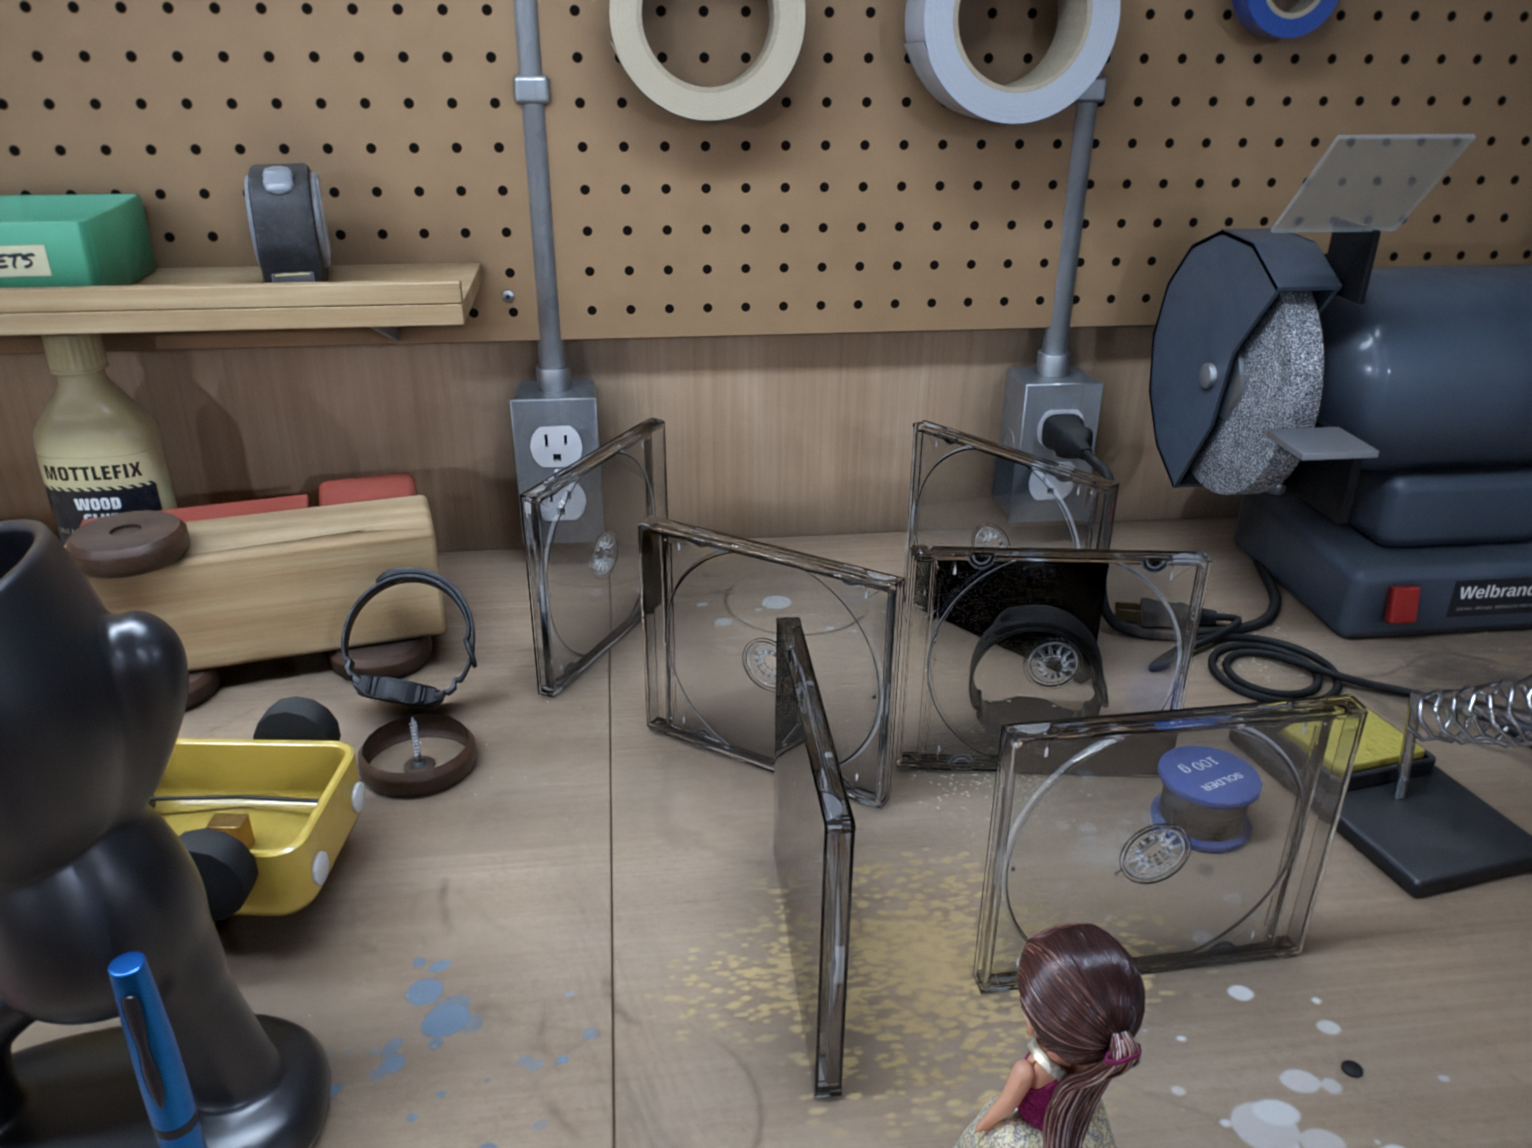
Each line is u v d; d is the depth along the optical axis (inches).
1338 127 30.63
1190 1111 16.96
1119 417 34.69
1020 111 27.13
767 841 22.29
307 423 31.81
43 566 12.59
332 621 26.89
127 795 13.91
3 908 13.38
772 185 29.53
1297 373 26.04
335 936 19.97
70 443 27.88
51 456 28.03
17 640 12.07
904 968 19.41
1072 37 27.20
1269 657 28.32
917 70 28.00
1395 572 28.67
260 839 20.48
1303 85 30.05
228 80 27.02
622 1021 18.37
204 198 28.06
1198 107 29.97
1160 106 29.84
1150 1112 16.94
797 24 26.67
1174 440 30.93
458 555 33.50
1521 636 29.70
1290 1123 16.76
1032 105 27.11
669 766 24.43
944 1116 16.85
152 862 14.24
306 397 31.50
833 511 34.90
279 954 19.59
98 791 13.26
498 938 19.96
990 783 23.99
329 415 31.79
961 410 33.98
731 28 27.83
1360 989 19.07
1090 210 30.80
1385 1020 18.50
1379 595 28.80
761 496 34.40
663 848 22.09
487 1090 17.20
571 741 25.22
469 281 27.51
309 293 25.04
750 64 28.23
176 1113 12.81
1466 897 21.05
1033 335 33.24
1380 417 27.34
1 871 12.89
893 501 35.00
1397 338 26.91
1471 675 27.96
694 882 21.25
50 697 12.36
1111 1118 16.85
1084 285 31.68
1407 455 28.30
